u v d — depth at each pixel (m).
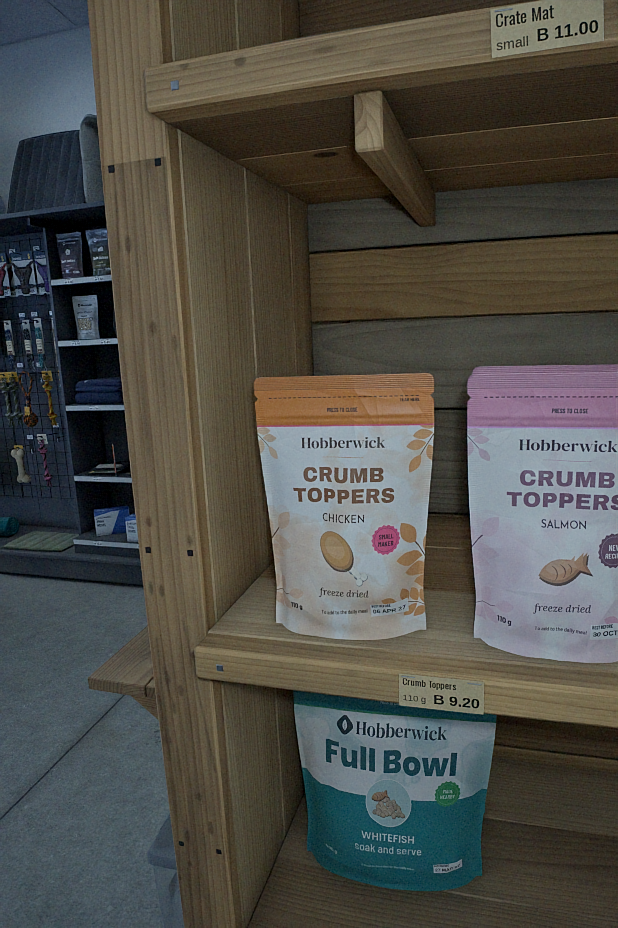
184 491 0.526
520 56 0.362
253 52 0.403
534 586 0.466
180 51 0.478
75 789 1.972
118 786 1.981
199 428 0.528
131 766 2.074
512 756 0.891
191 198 0.503
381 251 0.788
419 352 0.803
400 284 0.791
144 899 1.566
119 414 3.879
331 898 0.683
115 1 0.452
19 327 3.887
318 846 0.726
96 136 3.450
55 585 3.636
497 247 0.749
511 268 0.750
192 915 0.637
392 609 0.514
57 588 3.591
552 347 0.757
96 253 3.351
